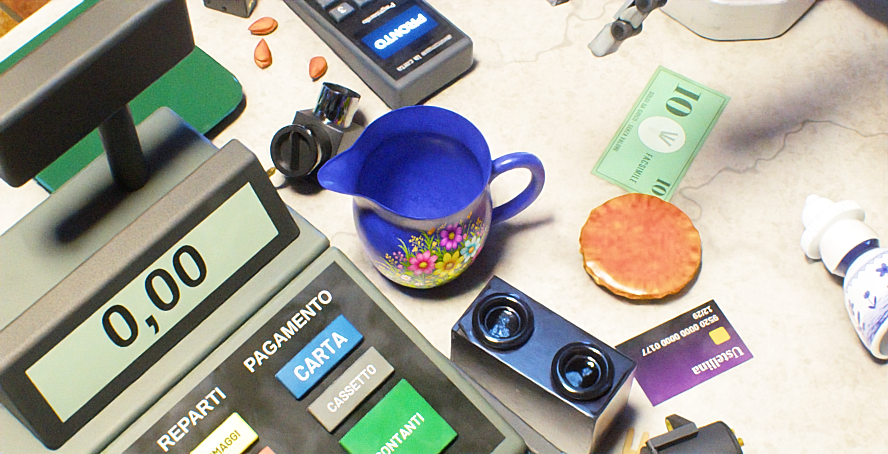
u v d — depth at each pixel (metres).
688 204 1.168
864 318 1.065
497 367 1.018
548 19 1.261
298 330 0.915
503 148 1.193
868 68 1.239
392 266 1.070
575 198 1.170
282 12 1.261
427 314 1.115
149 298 0.879
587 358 1.009
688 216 1.163
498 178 1.178
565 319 1.024
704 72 1.235
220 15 1.259
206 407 0.886
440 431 0.911
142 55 0.864
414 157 1.121
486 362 1.023
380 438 0.900
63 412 0.859
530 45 1.247
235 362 0.899
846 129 1.207
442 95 1.219
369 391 0.908
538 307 1.029
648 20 1.262
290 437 0.893
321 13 1.225
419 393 0.921
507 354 1.010
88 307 0.856
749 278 1.135
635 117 1.209
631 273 1.115
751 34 1.245
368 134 1.055
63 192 0.954
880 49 1.250
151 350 0.888
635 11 0.932
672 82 1.228
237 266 0.913
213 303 0.908
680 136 1.200
